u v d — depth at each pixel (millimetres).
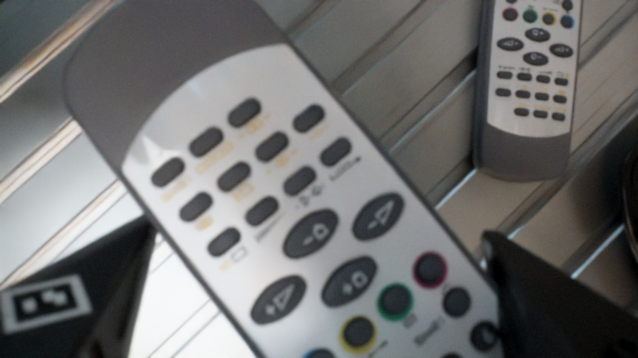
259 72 122
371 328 117
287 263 118
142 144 118
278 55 124
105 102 118
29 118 298
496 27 298
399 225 122
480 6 318
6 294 95
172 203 118
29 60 302
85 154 299
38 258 305
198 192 118
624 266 314
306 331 117
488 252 131
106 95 118
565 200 314
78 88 118
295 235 117
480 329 120
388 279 120
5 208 294
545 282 114
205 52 120
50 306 92
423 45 315
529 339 106
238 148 119
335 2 325
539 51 296
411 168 310
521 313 111
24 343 83
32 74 311
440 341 119
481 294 123
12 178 302
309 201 119
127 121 118
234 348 297
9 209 294
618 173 317
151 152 118
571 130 297
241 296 117
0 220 294
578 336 96
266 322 116
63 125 299
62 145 310
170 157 118
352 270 117
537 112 293
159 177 117
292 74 123
